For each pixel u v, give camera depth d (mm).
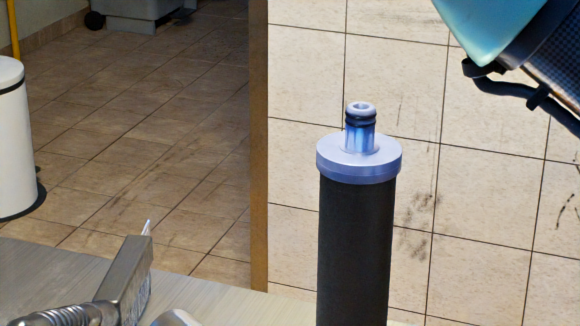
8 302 874
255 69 1957
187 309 867
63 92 3735
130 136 3365
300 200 2048
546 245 1890
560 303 1931
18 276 914
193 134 3386
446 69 1817
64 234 2743
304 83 1933
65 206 2894
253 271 2165
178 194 2973
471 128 1847
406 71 1846
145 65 4022
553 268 1905
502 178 1866
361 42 1855
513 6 354
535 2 353
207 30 4460
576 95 372
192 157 3216
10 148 2733
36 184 2903
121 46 4239
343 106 1923
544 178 1836
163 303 876
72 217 2834
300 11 1873
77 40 4307
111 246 2685
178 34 4401
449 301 2019
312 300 2142
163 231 2765
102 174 3093
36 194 2899
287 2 1875
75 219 2823
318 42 1886
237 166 3157
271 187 2060
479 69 387
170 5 4446
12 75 2681
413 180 1935
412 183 1938
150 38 4345
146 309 867
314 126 1964
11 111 2698
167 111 3574
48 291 891
